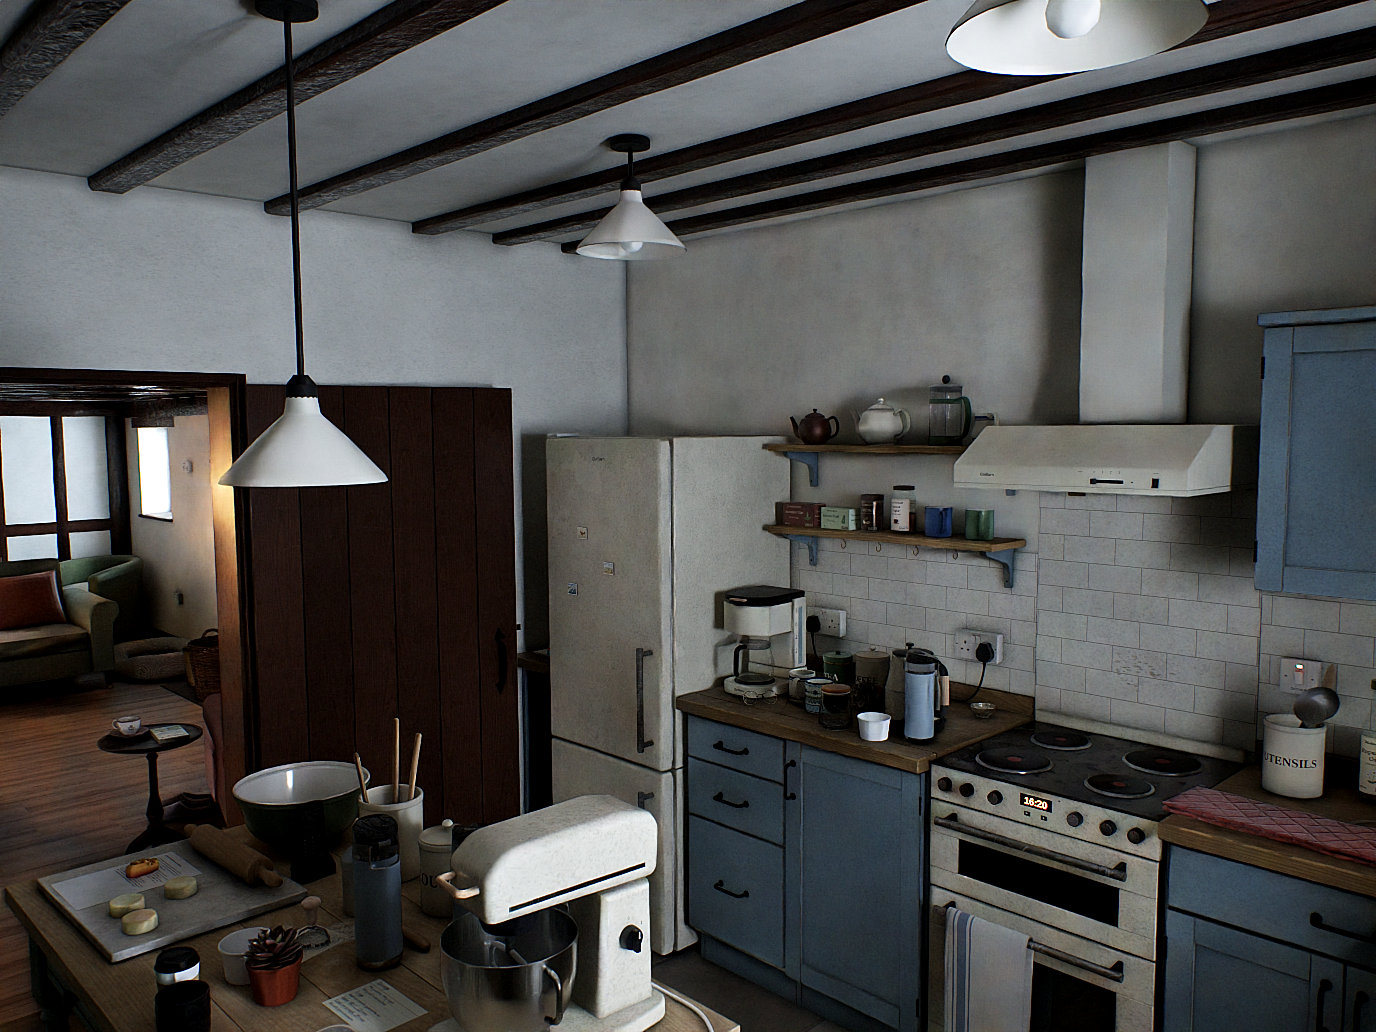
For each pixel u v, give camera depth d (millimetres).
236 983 1826
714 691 3611
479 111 2476
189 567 8474
